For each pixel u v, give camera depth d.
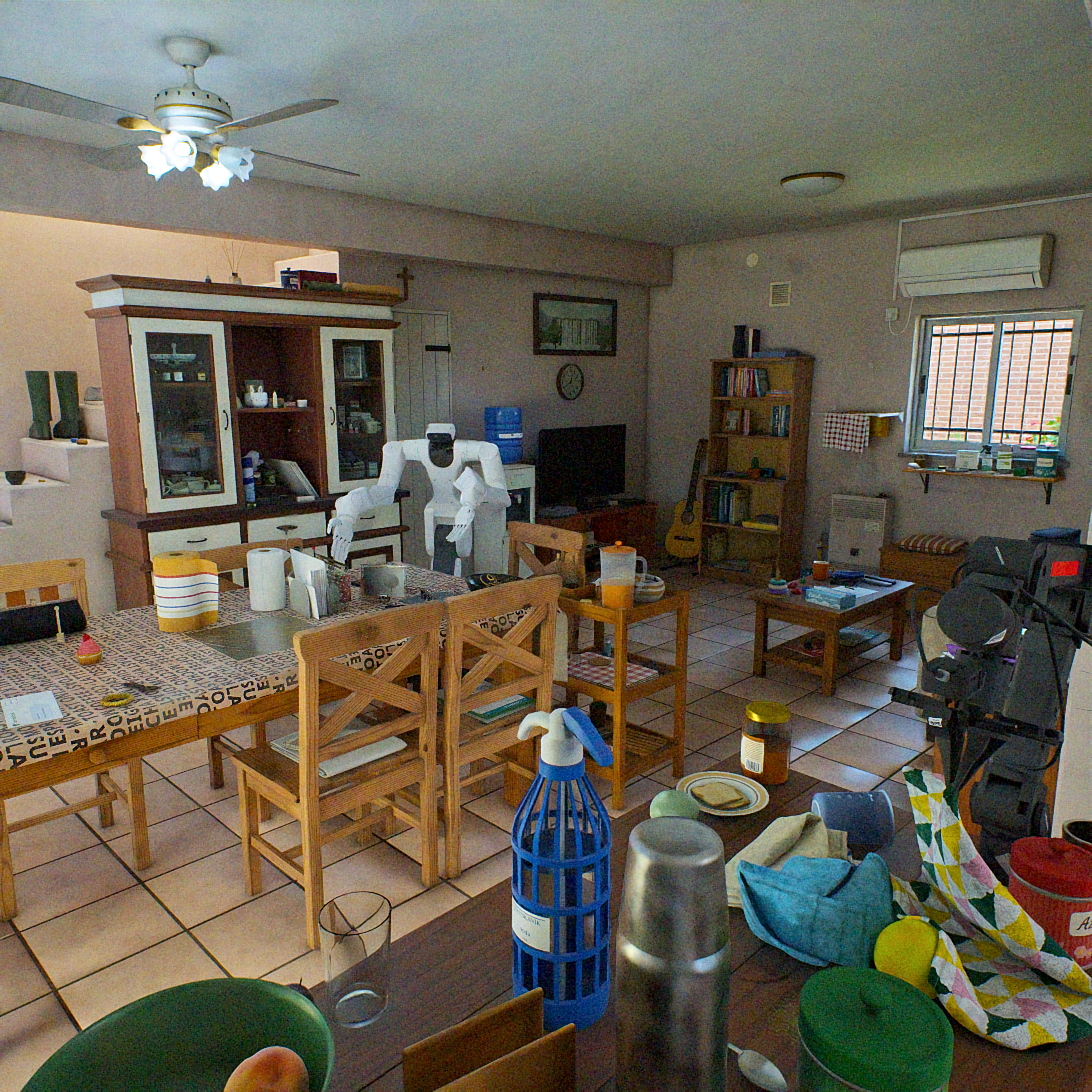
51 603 2.670
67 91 3.204
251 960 2.381
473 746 2.739
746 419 6.452
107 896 2.681
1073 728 2.059
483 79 3.026
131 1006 0.781
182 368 4.578
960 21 2.577
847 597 4.240
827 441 5.960
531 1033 0.804
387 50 2.763
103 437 4.631
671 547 7.014
